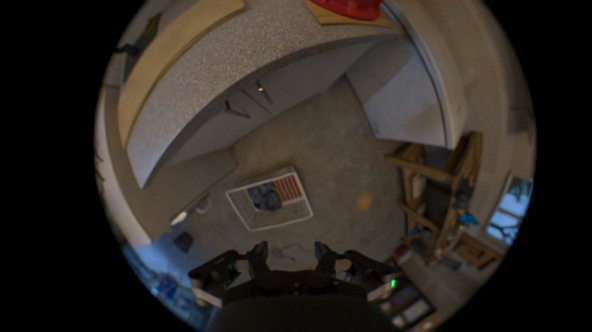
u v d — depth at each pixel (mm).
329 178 1183
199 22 97
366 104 1049
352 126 1169
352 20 164
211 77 140
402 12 256
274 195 999
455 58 381
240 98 290
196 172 469
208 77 139
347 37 176
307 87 585
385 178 1332
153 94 101
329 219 1247
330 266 59
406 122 705
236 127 524
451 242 792
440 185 1074
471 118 470
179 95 126
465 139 564
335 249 1347
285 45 159
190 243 792
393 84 640
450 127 381
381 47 531
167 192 234
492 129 277
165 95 115
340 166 1190
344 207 1262
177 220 301
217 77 143
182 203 287
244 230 1072
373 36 192
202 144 380
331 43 181
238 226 1054
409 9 254
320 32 166
